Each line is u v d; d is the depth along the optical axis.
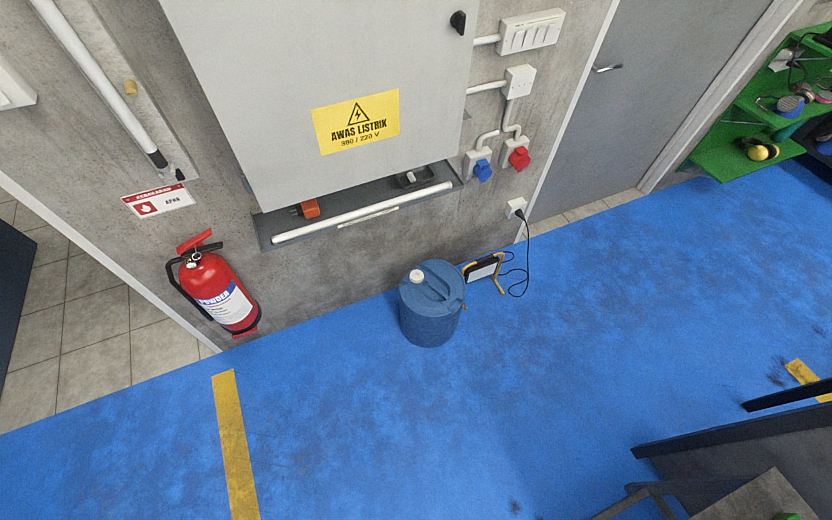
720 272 2.086
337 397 1.708
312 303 1.800
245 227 1.243
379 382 1.746
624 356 1.821
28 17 0.653
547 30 1.054
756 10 1.530
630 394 1.724
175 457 1.571
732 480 1.019
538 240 2.195
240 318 1.347
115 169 0.918
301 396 1.709
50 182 0.882
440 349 1.835
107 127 0.838
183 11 0.584
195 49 0.630
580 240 2.198
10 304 1.869
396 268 1.858
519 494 1.508
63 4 0.633
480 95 1.200
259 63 0.688
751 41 1.632
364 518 1.461
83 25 0.663
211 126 0.931
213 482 1.523
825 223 2.284
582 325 1.907
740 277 2.070
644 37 1.397
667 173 2.264
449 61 0.845
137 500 1.489
